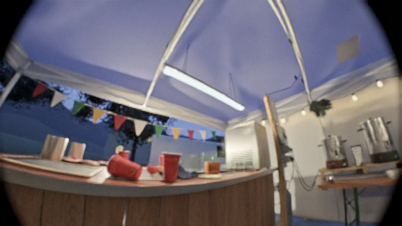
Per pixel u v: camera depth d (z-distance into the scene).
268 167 0.911
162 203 0.319
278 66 1.251
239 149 0.954
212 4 0.916
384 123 0.371
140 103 1.640
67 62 0.919
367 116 0.651
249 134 0.905
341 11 0.449
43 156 0.235
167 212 0.316
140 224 0.254
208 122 2.400
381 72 0.499
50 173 0.146
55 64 0.864
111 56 1.079
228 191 0.515
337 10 0.465
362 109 0.705
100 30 0.809
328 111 1.067
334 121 0.986
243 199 0.569
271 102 1.148
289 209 0.975
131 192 0.240
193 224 0.352
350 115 0.824
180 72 0.938
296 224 0.980
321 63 0.944
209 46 1.280
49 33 0.569
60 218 0.136
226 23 1.084
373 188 0.463
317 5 0.537
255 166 0.781
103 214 0.207
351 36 0.545
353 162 0.711
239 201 0.543
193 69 1.499
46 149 0.248
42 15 0.393
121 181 0.261
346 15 0.445
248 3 0.824
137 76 1.408
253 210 0.601
